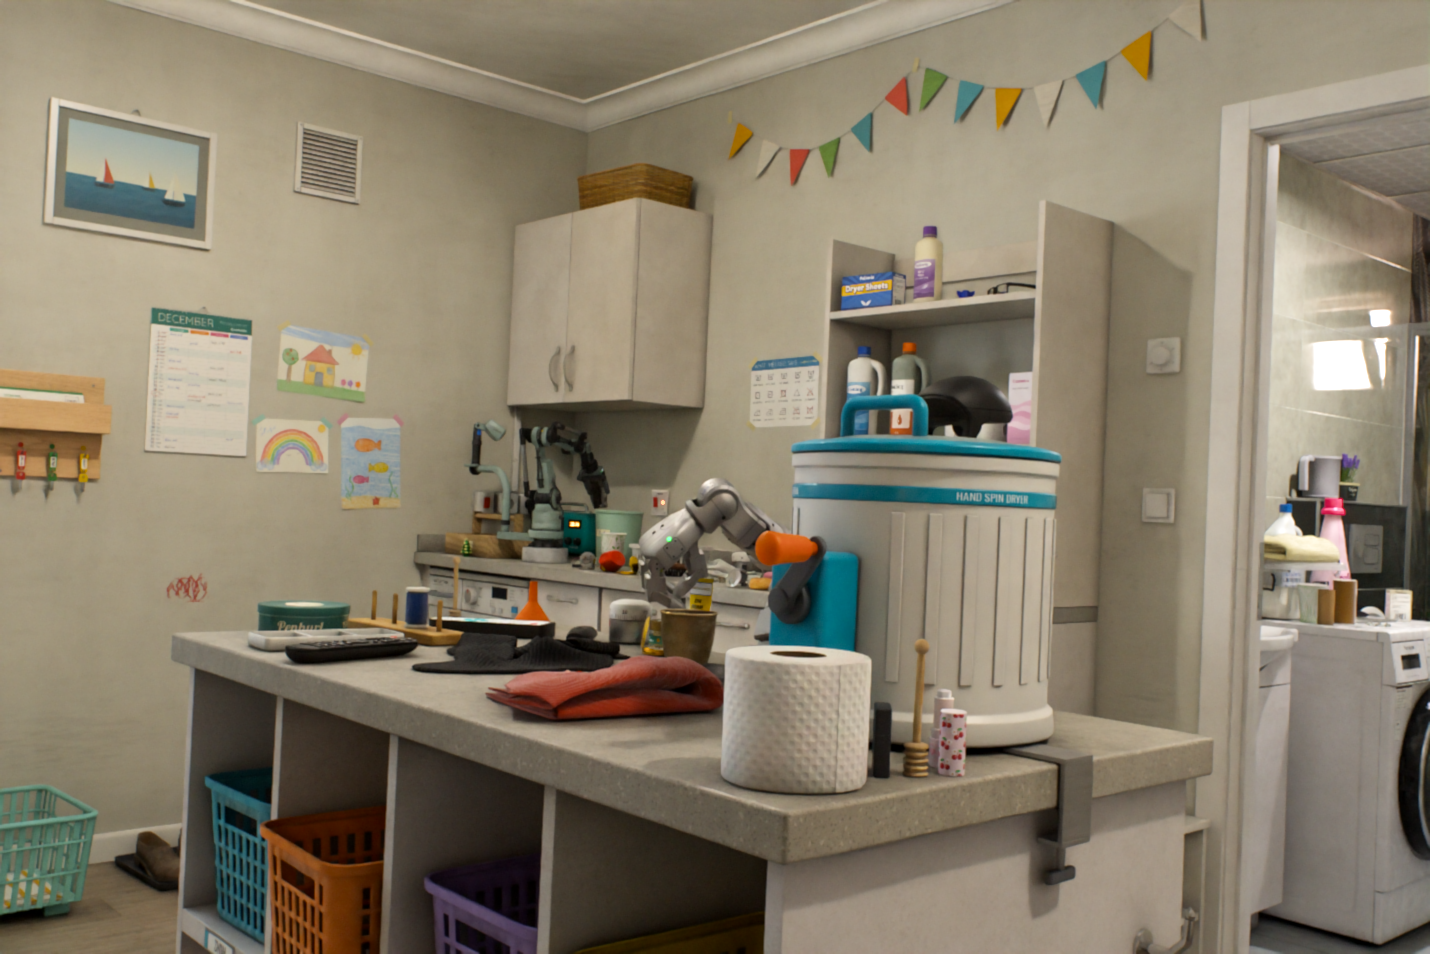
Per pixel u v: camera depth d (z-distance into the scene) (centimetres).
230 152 404.9
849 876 99.2
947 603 116.6
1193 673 304.9
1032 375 306.6
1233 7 304.7
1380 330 491.0
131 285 386.1
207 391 400.8
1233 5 304.7
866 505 118.6
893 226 379.5
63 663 375.5
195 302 398.6
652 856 123.6
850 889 99.3
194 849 181.2
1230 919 298.7
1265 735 356.1
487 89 462.7
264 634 173.0
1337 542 414.7
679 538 175.7
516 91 468.7
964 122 361.9
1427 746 353.7
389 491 442.6
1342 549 415.7
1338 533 415.1
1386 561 470.9
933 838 105.8
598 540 415.0
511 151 472.6
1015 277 347.0
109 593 383.5
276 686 155.7
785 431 409.0
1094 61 331.9
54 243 372.0
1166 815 130.2
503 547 428.7
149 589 391.0
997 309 330.9
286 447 418.4
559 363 445.8
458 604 432.5
